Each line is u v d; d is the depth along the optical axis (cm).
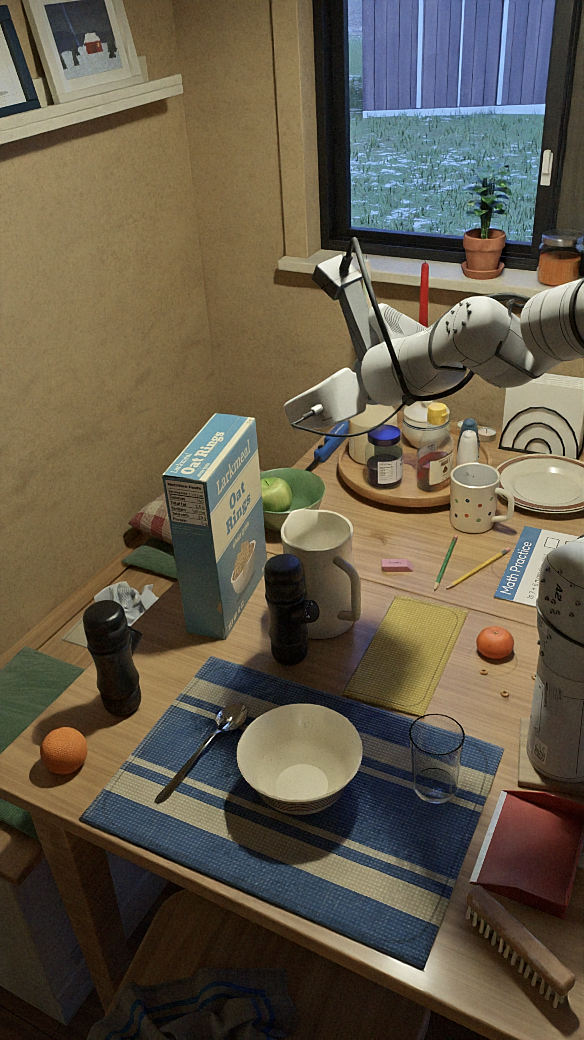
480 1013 87.1
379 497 161.8
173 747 117.5
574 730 103.3
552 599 96.1
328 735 112.5
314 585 128.3
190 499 122.2
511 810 106.4
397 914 95.8
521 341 87.3
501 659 128.6
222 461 124.4
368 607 140.2
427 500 159.5
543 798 106.2
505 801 107.5
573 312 77.0
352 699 123.5
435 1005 89.0
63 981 158.1
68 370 179.6
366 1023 115.7
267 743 112.3
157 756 116.3
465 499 151.7
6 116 140.9
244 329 216.8
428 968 91.1
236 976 120.8
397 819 106.1
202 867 102.0
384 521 160.5
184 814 108.4
